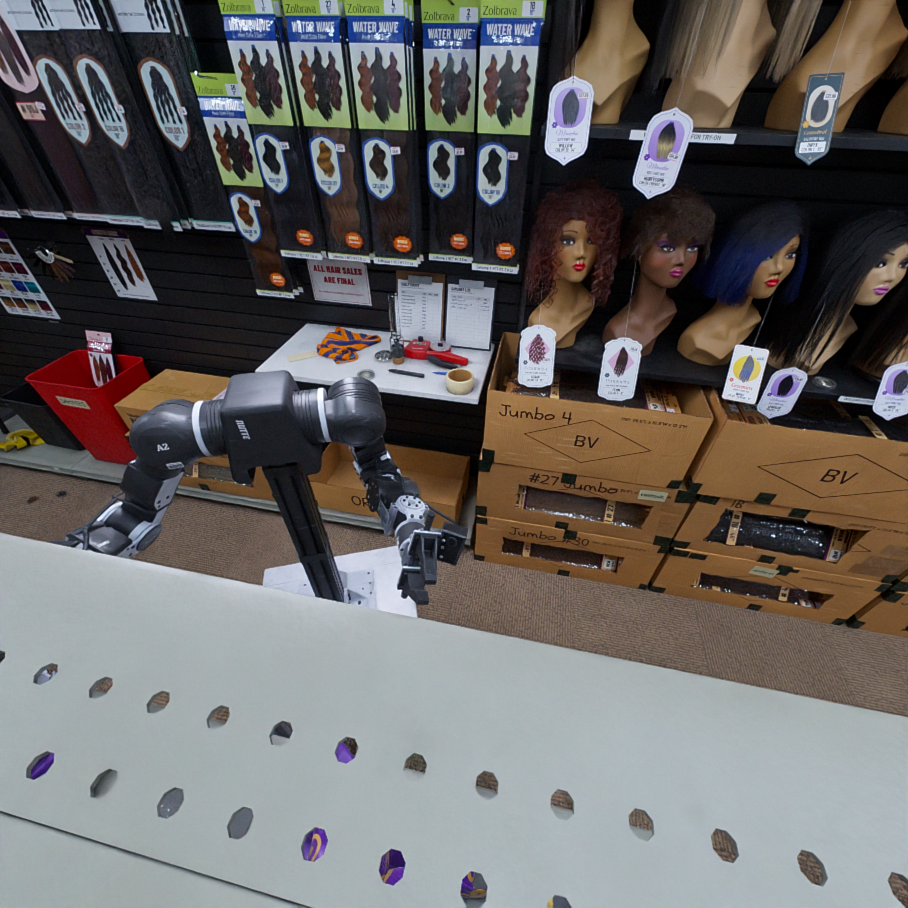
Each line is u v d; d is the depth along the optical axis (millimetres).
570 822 68
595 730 78
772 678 1557
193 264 1704
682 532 1554
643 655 1611
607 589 1818
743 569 1608
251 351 1936
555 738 77
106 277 1827
